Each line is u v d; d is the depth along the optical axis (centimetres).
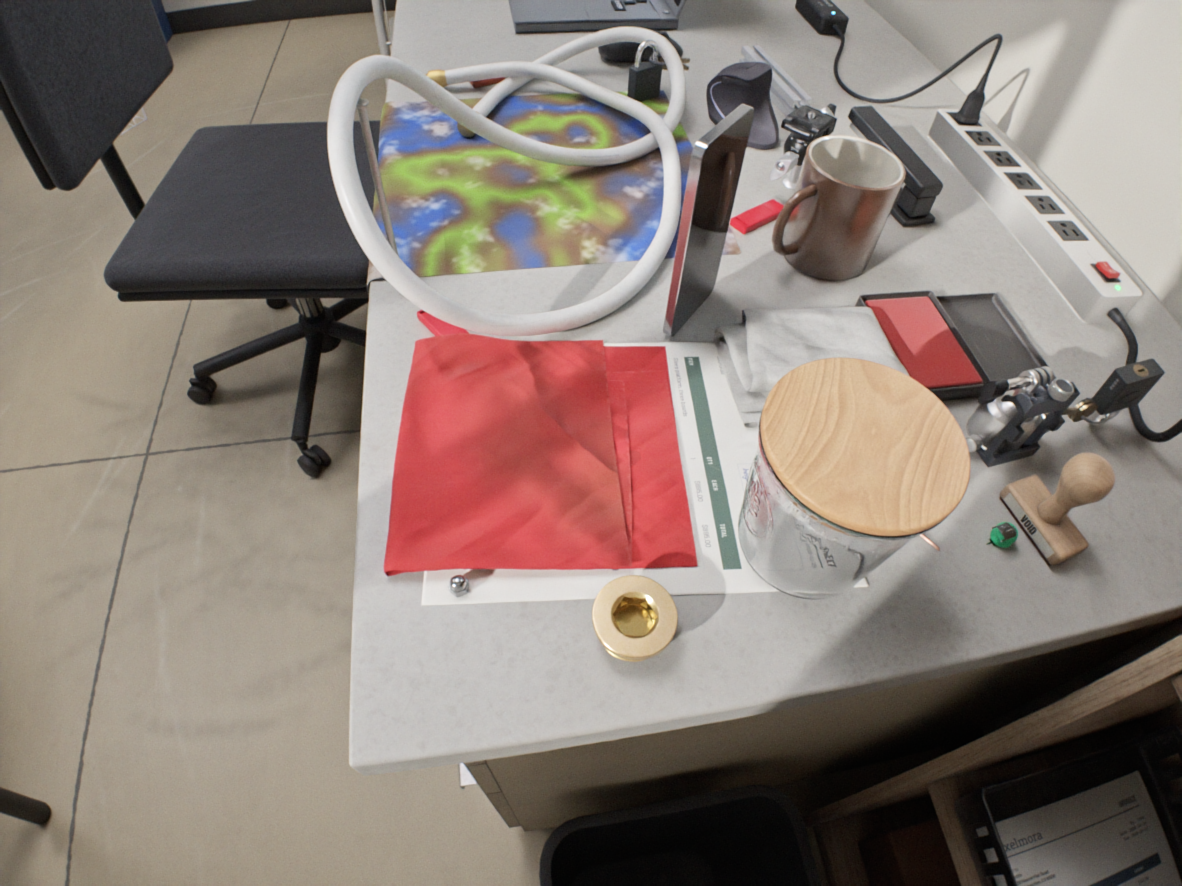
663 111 75.1
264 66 238.5
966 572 42.1
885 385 35.2
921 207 62.9
